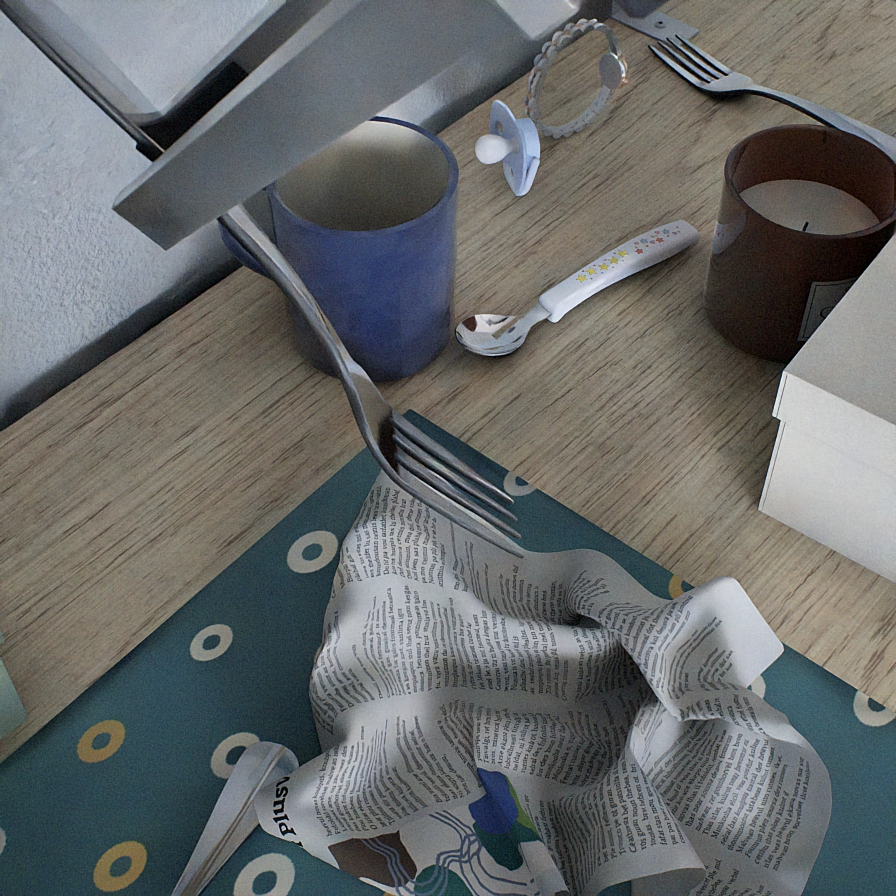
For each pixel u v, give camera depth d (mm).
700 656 518
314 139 264
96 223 624
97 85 271
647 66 800
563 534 581
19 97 555
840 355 528
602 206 718
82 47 273
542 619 548
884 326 539
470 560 536
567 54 808
